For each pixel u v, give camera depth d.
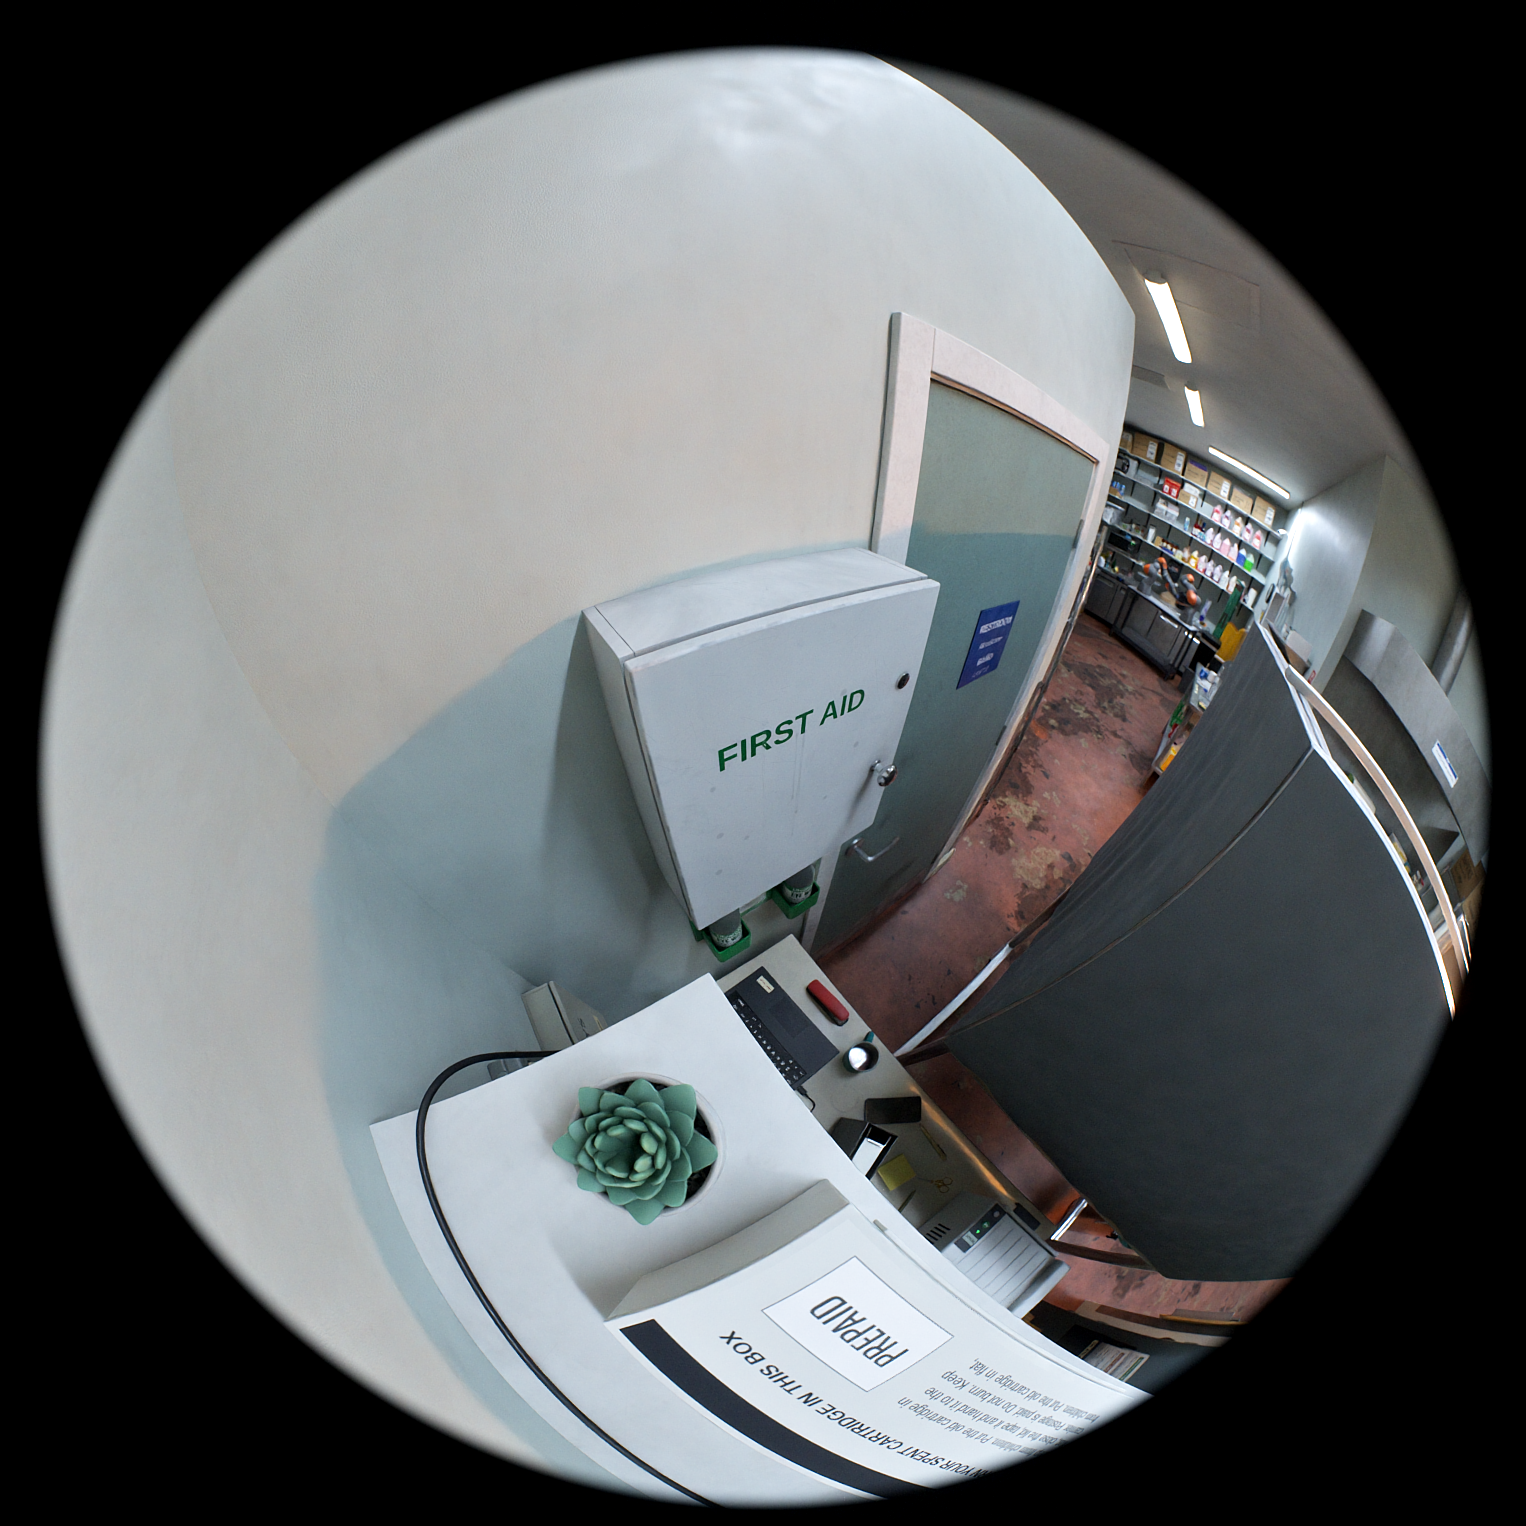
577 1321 0.068
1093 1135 0.433
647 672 0.268
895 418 0.344
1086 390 0.460
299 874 0.178
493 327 0.129
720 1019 0.206
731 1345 0.050
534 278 0.114
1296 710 0.166
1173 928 0.292
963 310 0.266
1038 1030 0.524
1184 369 0.892
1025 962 0.799
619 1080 0.139
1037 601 0.889
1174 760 0.763
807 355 0.263
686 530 0.339
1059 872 2.120
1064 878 2.088
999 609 0.777
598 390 0.211
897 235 0.167
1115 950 0.372
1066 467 0.597
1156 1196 0.265
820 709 0.407
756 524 0.373
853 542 0.456
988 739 1.291
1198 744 0.565
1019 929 1.893
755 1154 0.154
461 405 0.160
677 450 0.281
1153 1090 0.316
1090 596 5.044
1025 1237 0.412
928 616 0.416
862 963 1.822
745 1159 0.152
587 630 0.338
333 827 0.250
